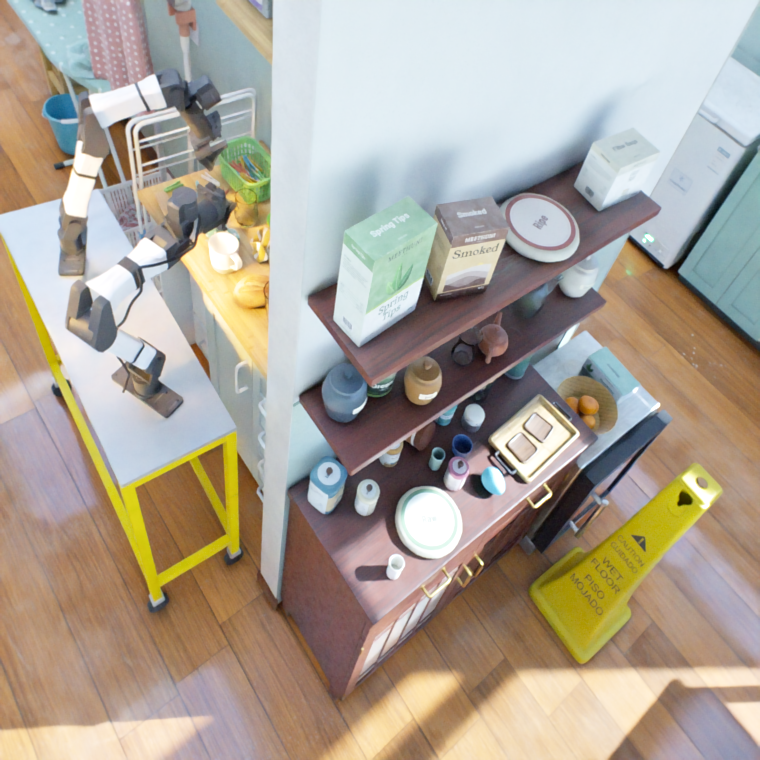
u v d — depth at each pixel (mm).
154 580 2144
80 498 2505
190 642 2296
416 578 1699
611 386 2368
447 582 1811
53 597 2300
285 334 1345
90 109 1733
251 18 1898
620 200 1560
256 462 2453
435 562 1733
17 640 2211
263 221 2322
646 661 2556
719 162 3355
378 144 1087
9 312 2902
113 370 1841
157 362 1725
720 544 2908
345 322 1176
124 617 2304
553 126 1434
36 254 2016
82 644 2236
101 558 2398
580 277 1729
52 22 2755
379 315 1159
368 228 1063
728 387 3445
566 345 2510
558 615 2532
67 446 2609
